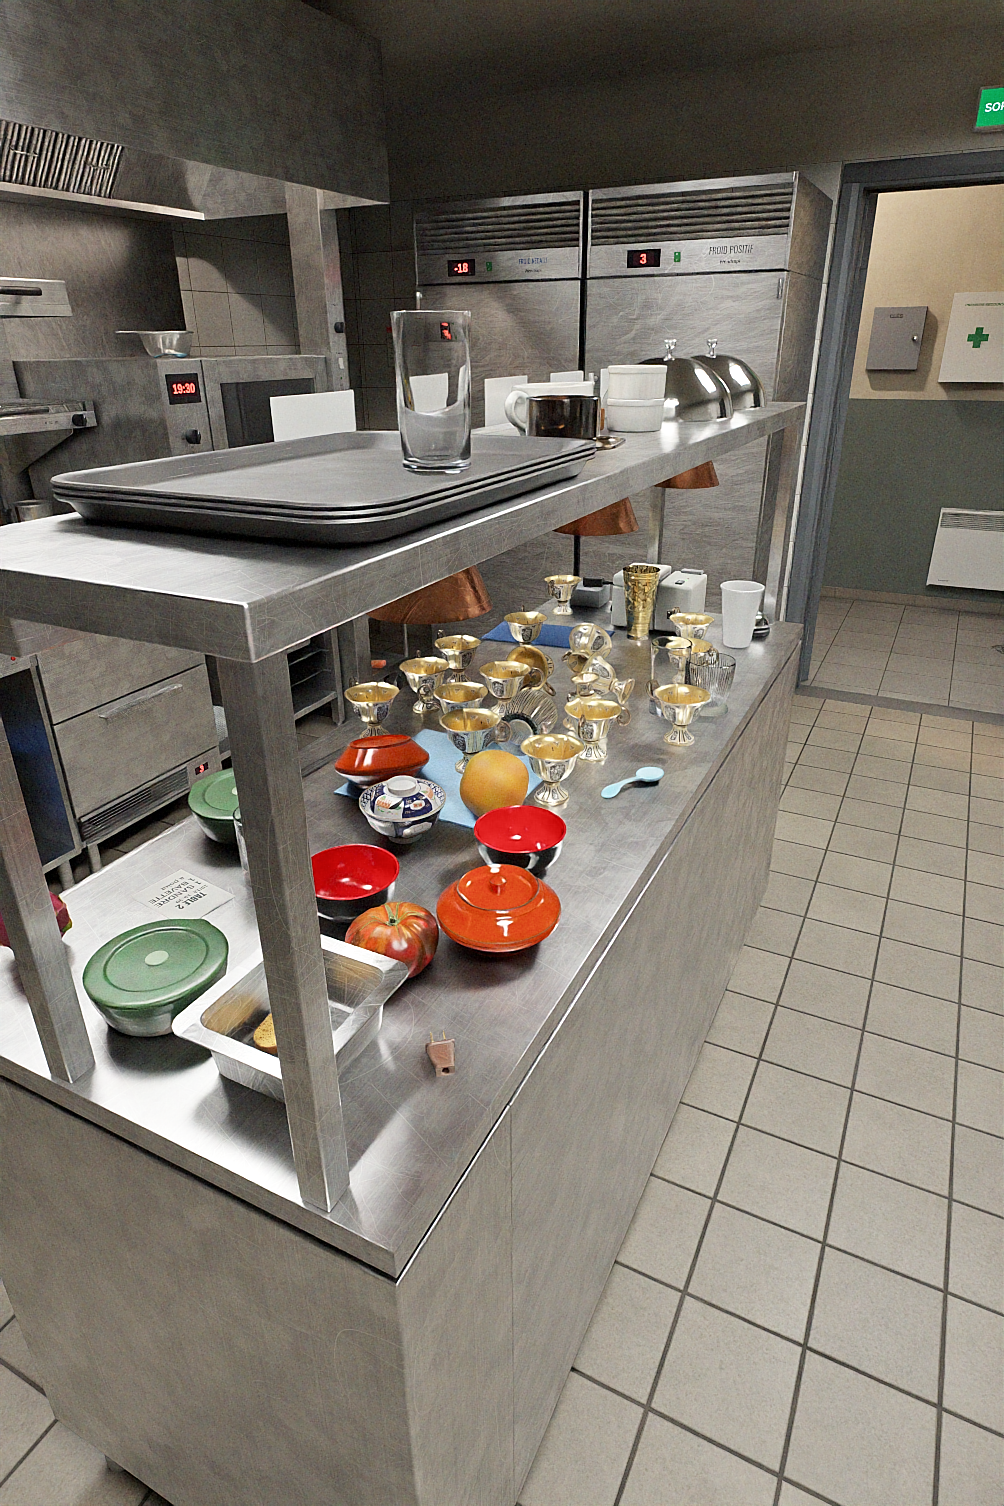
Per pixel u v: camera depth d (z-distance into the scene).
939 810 3.107
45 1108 0.855
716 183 2.828
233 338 3.721
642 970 1.243
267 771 0.532
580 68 3.369
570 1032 0.979
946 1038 2.098
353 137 2.710
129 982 0.866
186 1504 1.126
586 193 3.040
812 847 2.890
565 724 1.572
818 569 4.036
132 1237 0.879
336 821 1.267
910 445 5.138
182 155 2.174
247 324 3.775
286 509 0.594
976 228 4.621
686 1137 1.845
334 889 1.087
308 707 3.588
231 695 0.520
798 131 3.301
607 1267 1.408
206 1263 0.823
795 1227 1.656
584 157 3.665
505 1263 0.920
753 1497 1.271
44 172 2.684
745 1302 1.528
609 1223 1.359
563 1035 0.957
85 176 2.793
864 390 5.137
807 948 2.412
